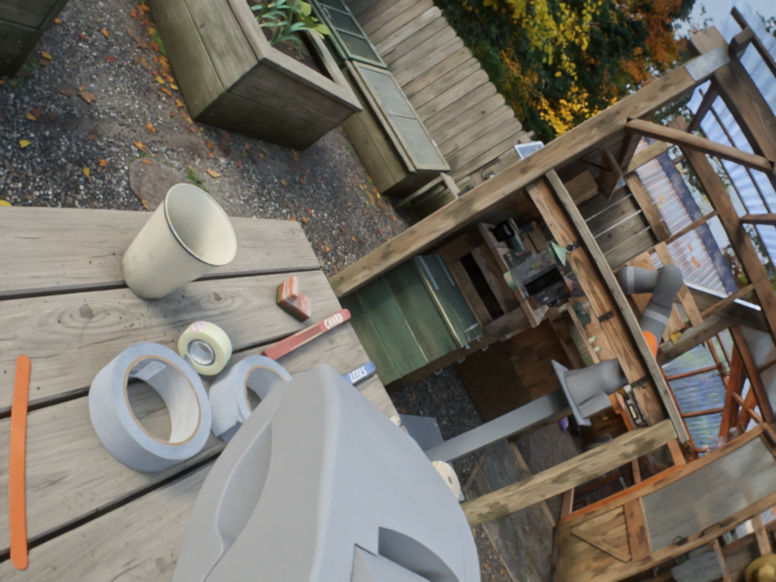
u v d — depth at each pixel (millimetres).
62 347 394
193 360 522
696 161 3132
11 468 294
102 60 1919
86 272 458
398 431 198
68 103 1620
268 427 170
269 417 173
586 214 3530
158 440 390
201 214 536
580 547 3417
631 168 3318
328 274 2831
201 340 512
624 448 1738
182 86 2381
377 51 5064
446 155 4793
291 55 2846
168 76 2341
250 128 2744
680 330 3241
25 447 315
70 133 1577
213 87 2306
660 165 5067
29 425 328
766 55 1350
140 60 2184
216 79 2297
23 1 1137
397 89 4805
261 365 563
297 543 112
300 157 3307
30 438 323
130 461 388
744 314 3234
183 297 572
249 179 2594
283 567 109
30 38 1293
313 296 835
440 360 2579
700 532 2705
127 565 337
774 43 1284
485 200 1878
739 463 3040
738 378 4531
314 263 895
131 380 463
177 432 452
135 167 1827
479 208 1889
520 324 2423
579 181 2339
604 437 6447
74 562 298
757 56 1494
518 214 3206
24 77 1441
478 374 3743
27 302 379
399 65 4989
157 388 468
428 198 4706
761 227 2916
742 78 1475
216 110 2399
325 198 3315
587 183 2326
